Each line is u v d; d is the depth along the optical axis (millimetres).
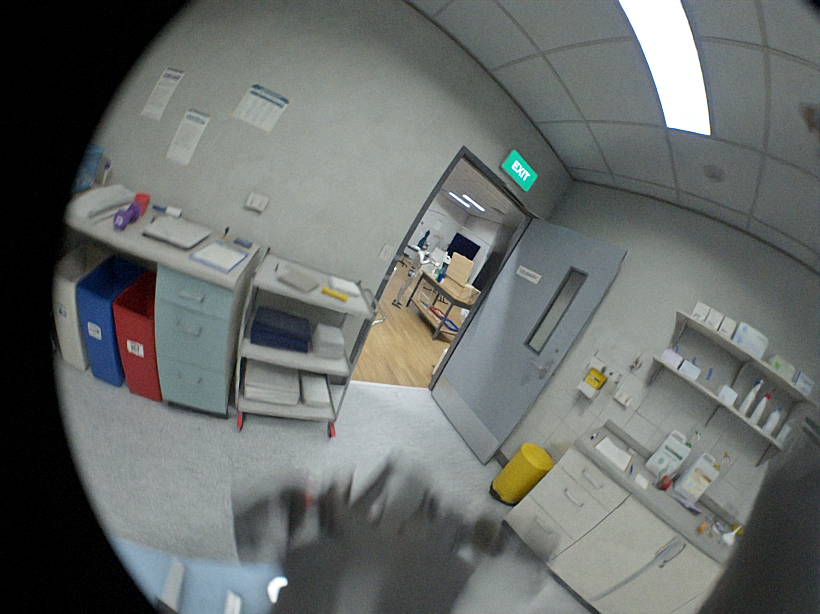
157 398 437
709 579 509
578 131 1524
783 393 886
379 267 1611
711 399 1220
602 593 804
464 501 1459
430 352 3531
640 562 784
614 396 1620
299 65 591
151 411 371
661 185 1524
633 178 1683
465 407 2196
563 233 1996
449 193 10265
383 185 1346
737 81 399
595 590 836
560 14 575
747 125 560
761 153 620
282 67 533
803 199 575
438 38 921
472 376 2234
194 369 583
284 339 1016
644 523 867
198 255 521
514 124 1626
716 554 552
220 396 717
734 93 467
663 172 1379
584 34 652
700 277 1425
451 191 9712
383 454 1468
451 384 2374
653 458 1229
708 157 954
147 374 378
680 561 662
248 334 913
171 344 465
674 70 585
